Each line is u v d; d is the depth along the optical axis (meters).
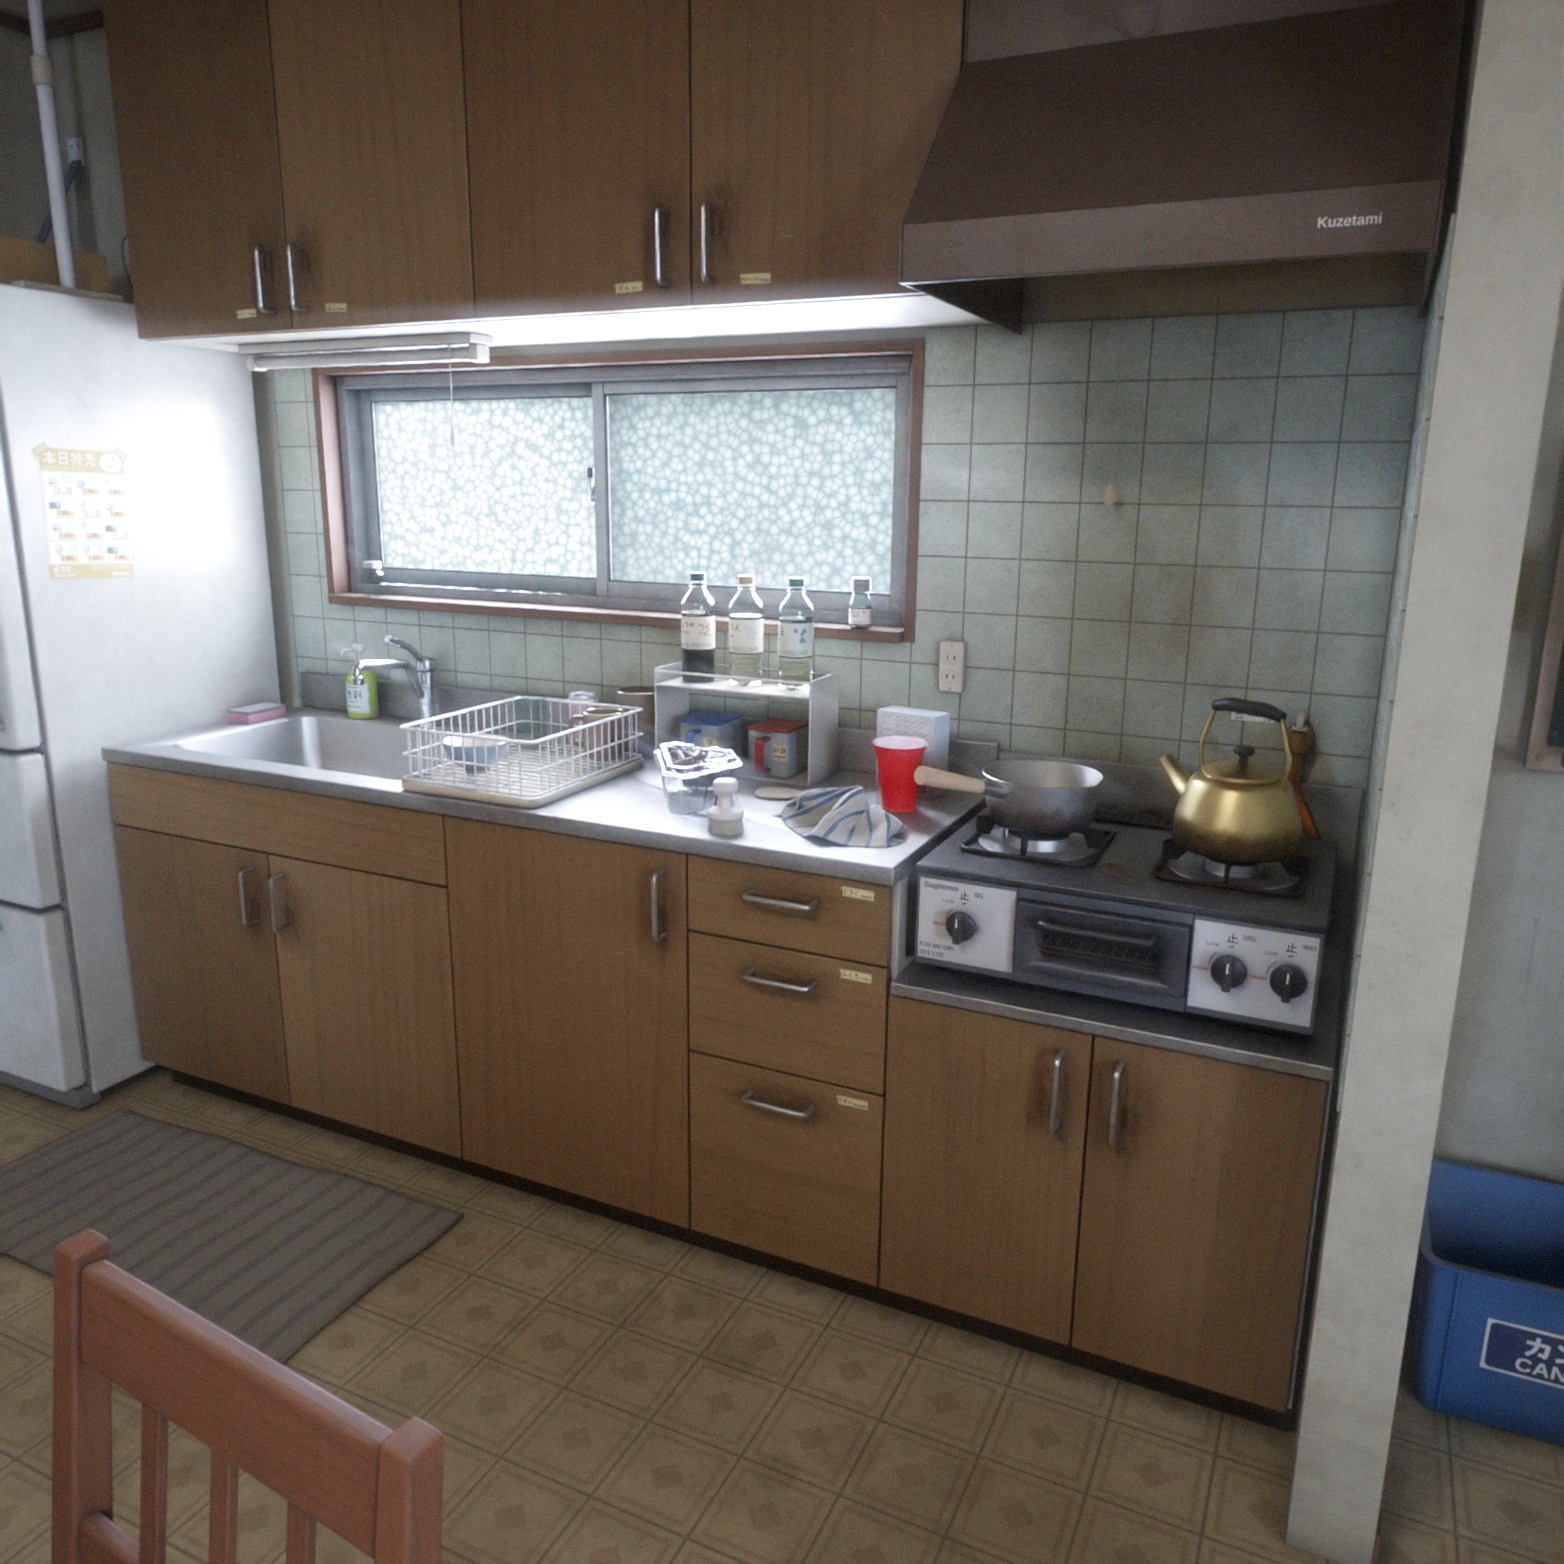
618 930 2.028
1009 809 1.828
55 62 2.926
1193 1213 1.690
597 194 1.965
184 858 2.477
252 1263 2.117
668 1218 2.111
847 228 1.799
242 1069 2.536
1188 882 1.712
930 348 2.146
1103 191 1.444
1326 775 2.007
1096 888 1.691
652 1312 2.012
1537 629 1.839
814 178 1.805
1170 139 1.455
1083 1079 1.721
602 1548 1.566
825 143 1.787
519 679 2.693
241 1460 0.783
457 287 2.119
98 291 2.592
